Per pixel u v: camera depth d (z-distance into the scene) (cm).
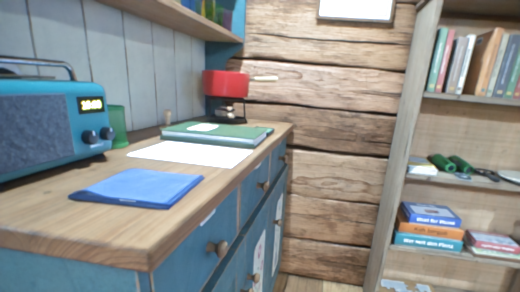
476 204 142.7
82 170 53.5
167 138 83.2
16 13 54.3
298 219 161.0
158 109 104.2
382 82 132.8
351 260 165.3
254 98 143.7
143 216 38.4
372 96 135.5
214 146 80.9
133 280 34.7
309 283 168.9
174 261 42.9
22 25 55.7
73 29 66.7
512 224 143.3
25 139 43.4
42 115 45.6
